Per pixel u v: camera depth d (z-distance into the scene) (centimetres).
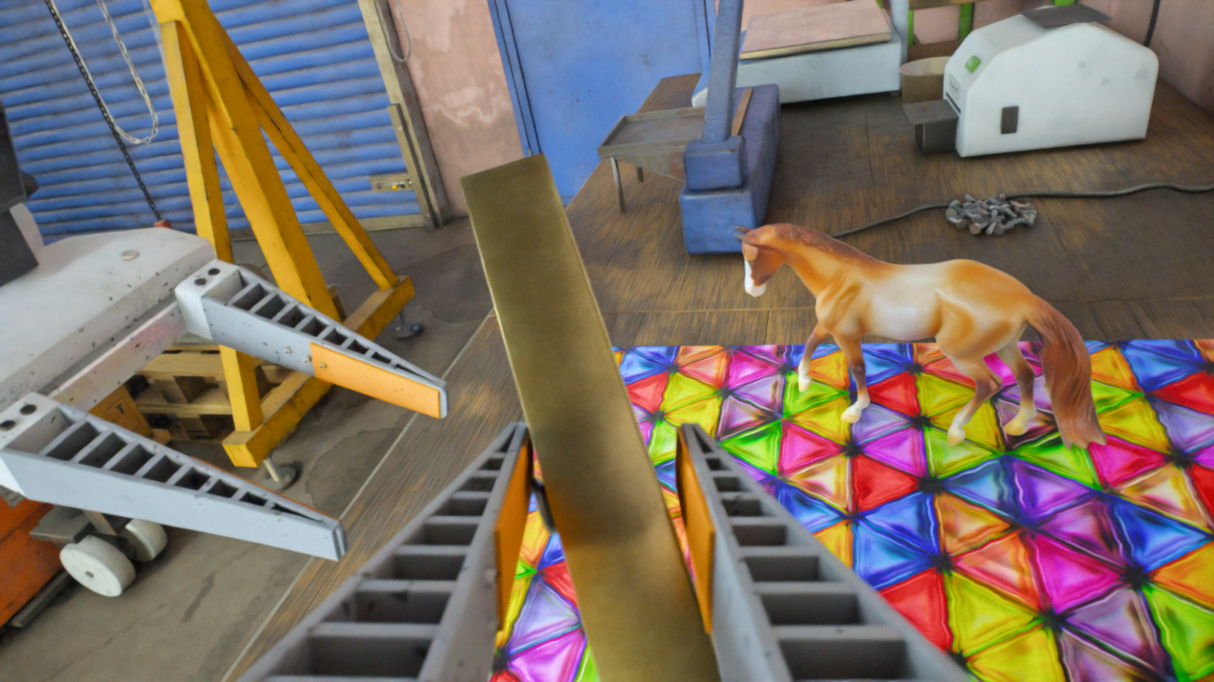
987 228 72.8
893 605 40.1
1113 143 85.8
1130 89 81.5
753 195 74.1
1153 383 50.7
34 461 20.9
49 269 26.3
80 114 380.7
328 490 196.9
